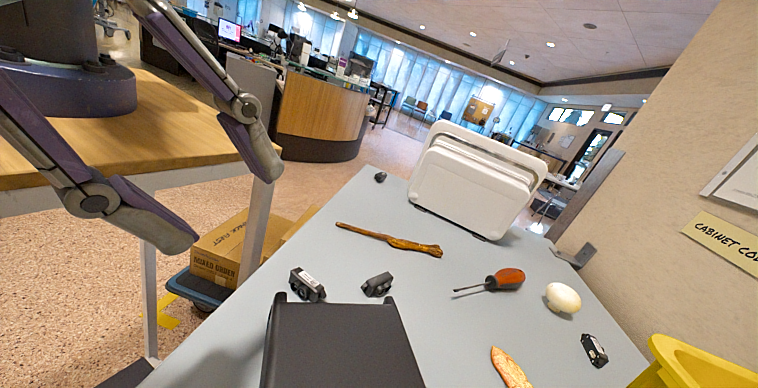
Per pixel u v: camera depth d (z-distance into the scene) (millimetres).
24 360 904
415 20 9337
